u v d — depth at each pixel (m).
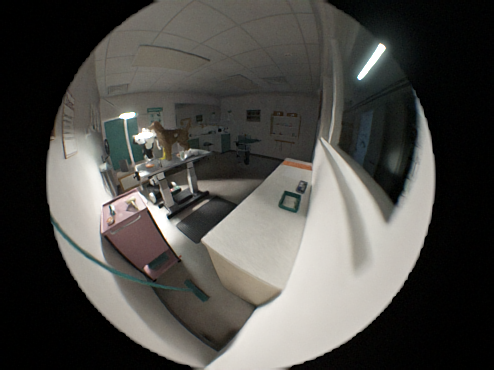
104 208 0.559
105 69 0.456
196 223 1.567
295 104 3.146
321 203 0.317
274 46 0.959
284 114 3.481
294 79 2.031
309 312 0.070
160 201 1.966
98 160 0.928
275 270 0.330
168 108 2.928
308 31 0.496
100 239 0.343
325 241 0.165
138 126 2.355
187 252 1.147
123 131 2.020
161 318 0.288
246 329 0.284
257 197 0.737
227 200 2.092
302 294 0.127
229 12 0.383
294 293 0.164
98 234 0.348
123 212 0.580
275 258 0.374
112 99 1.436
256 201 0.700
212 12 0.358
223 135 4.665
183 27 0.493
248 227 0.520
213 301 0.693
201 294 0.675
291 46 0.881
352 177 0.195
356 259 0.067
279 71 1.762
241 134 4.720
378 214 0.080
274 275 0.314
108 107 1.431
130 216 0.548
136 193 0.805
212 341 0.322
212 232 0.487
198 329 0.414
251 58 1.366
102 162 1.166
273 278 0.304
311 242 0.260
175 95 2.940
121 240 0.487
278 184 0.890
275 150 4.165
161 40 0.583
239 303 0.691
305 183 0.861
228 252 0.402
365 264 0.057
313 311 0.065
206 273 0.949
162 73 1.473
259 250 0.410
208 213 1.771
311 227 0.341
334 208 0.184
